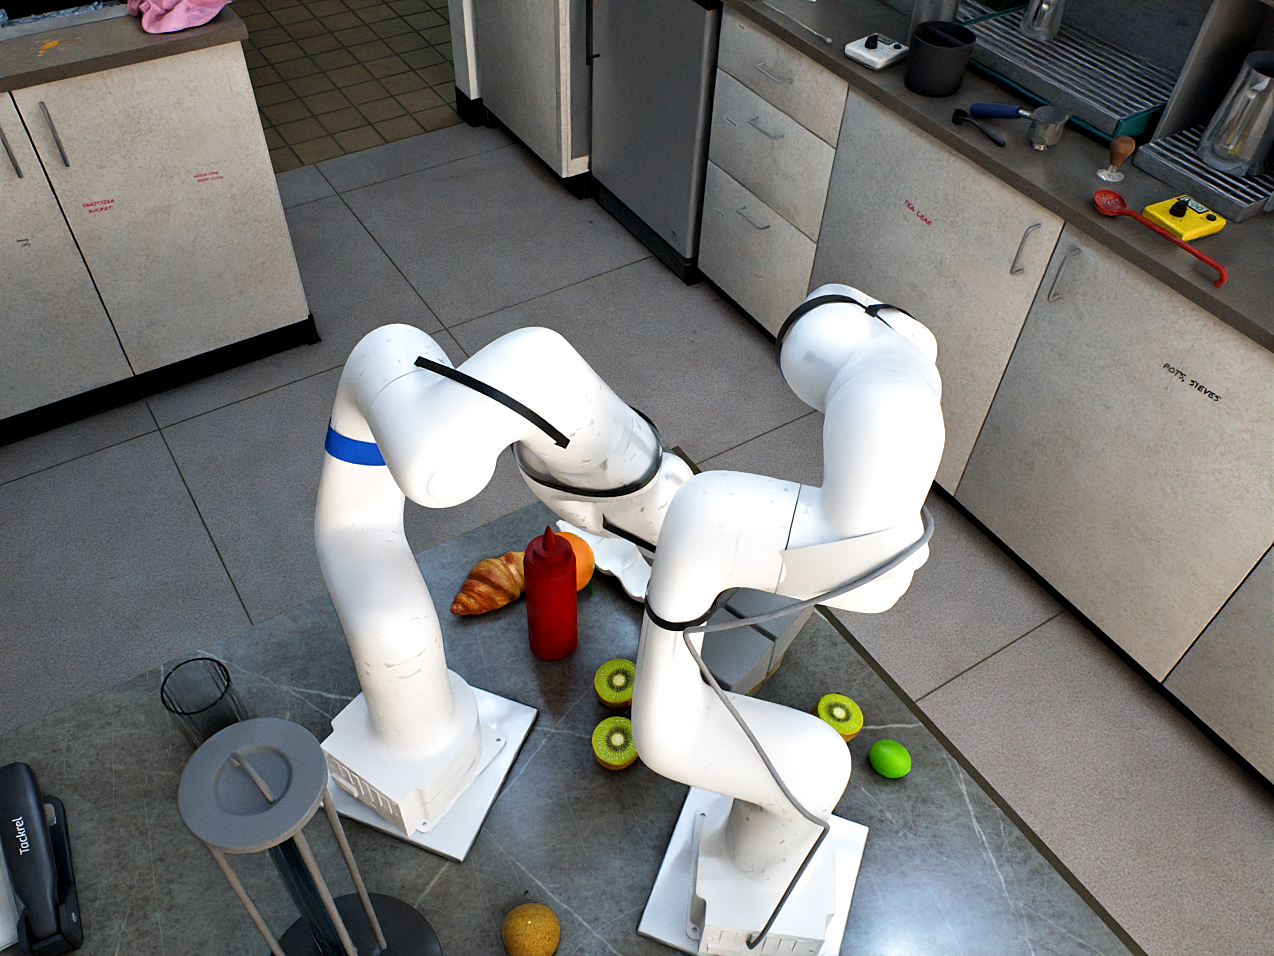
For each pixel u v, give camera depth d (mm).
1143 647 2117
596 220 3352
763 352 2935
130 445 2624
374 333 812
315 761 628
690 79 2667
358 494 904
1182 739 2147
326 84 3905
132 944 953
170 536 2431
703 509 701
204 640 2242
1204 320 1716
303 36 4164
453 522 2484
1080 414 2019
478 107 3682
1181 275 1699
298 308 2779
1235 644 1919
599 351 2919
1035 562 2292
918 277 2254
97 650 2217
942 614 2343
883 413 653
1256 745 1969
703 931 911
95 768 1068
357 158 3562
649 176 3031
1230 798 2061
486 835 1032
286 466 2591
